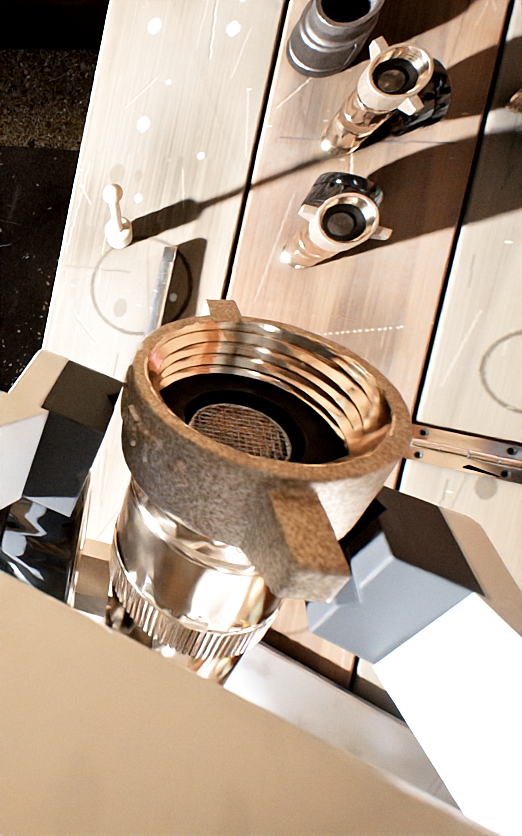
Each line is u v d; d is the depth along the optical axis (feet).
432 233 1.100
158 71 1.283
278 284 1.193
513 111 1.059
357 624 0.199
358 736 1.098
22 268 4.438
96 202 1.330
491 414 1.066
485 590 0.173
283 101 1.191
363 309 1.139
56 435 0.216
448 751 0.174
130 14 1.306
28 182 4.427
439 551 0.186
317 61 1.116
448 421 1.089
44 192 4.382
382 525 0.192
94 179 1.332
